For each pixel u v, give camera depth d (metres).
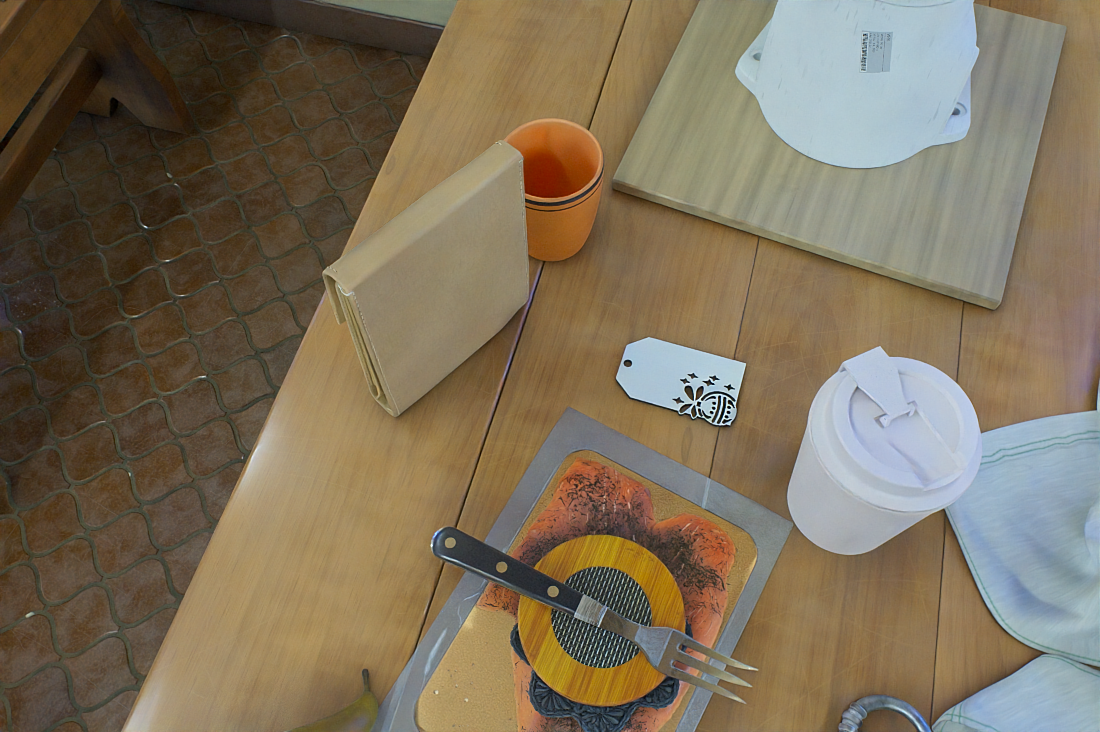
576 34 0.819
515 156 0.535
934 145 0.739
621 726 0.540
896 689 0.559
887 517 0.507
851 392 0.507
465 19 0.829
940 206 0.711
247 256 1.616
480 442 0.638
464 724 0.551
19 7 1.266
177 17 1.891
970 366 0.661
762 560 0.597
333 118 1.764
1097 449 0.626
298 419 0.647
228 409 1.480
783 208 0.712
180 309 1.568
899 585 0.588
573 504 0.609
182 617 0.584
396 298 0.536
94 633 1.318
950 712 0.542
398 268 0.517
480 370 0.664
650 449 0.634
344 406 0.651
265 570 0.598
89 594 1.344
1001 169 0.727
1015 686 0.547
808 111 0.713
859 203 0.714
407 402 0.634
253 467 0.631
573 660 0.547
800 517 0.590
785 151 0.738
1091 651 0.567
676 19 0.826
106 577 1.356
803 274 0.699
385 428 0.643
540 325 0.680
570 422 0.644
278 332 1.544
